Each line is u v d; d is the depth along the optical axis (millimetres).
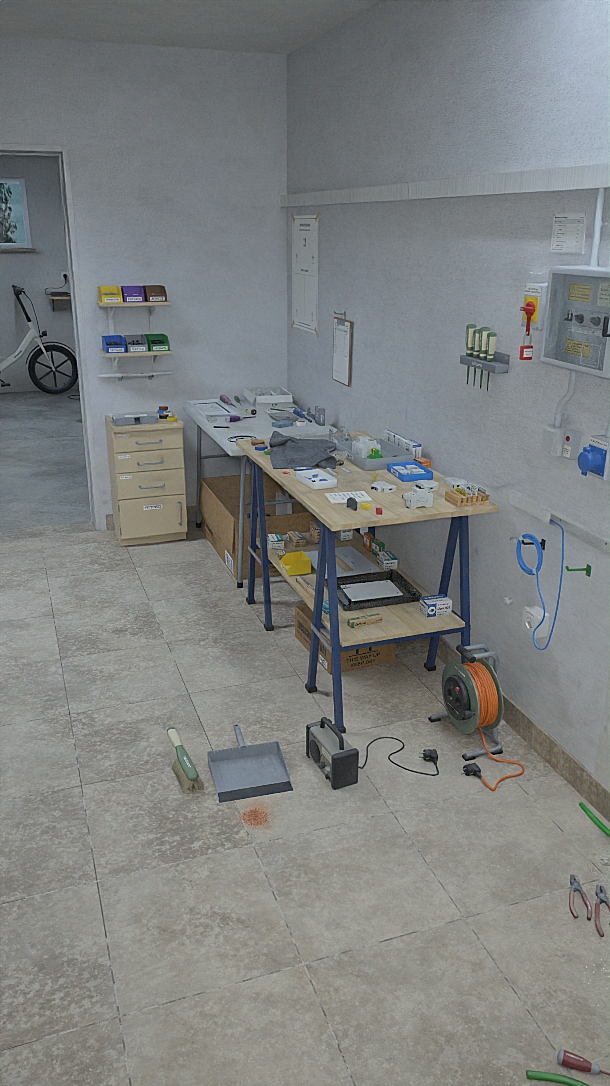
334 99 3910
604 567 2457
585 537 2522
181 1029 1894
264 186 4622
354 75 3676
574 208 2400
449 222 3060
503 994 1983
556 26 2383
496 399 2900
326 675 3387
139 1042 1863
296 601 4053
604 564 2456
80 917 2199
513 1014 1933
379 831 2516
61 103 4167
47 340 9029
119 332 4632
